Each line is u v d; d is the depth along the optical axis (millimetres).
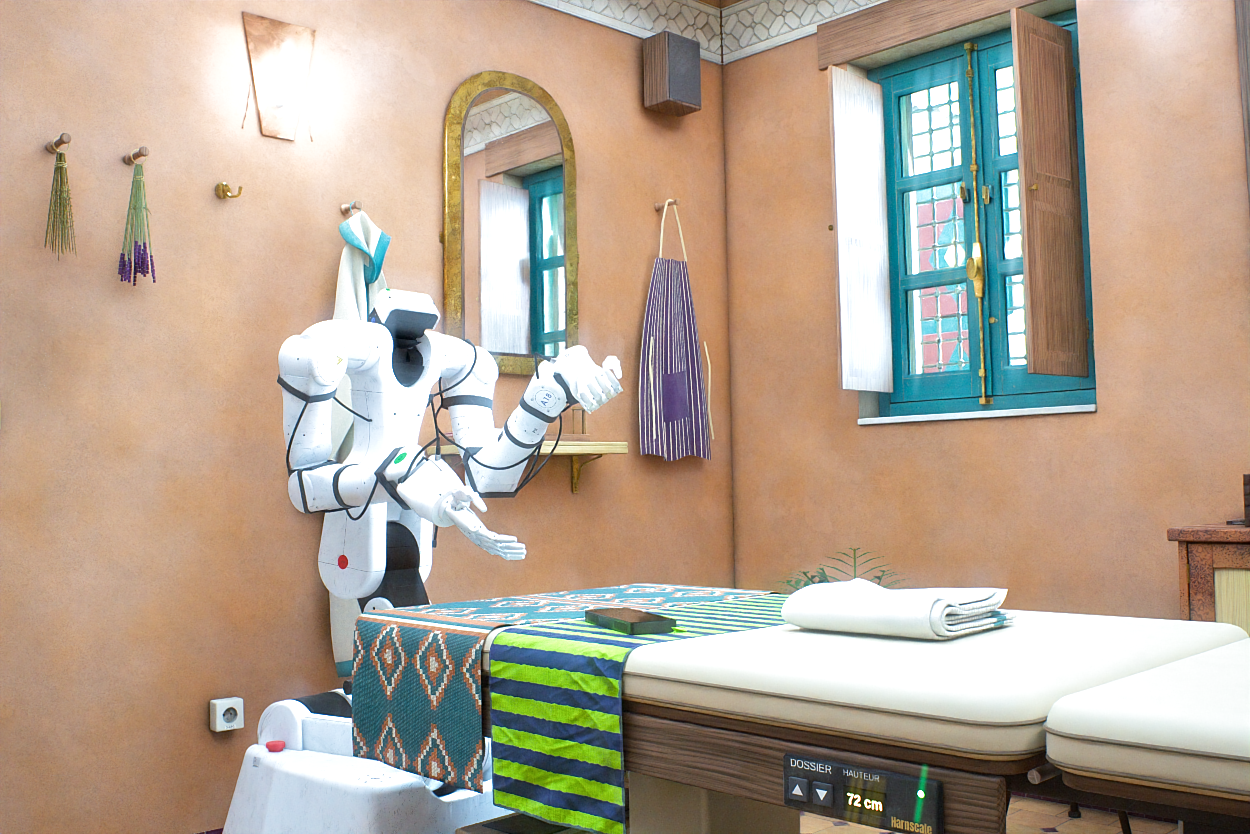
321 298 3161
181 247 2901
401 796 2216
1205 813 1105
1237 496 2996
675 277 4004
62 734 2641
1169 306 3137
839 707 1285
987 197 3631
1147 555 3162
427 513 2102
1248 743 981
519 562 3569
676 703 1459
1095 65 3302
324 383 2323
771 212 4148
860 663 1361
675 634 1648
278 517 3040
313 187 3161
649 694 1495
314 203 3161
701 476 4136
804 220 4042
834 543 3915
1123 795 1069
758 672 1378
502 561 3525
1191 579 2684
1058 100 3366
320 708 2585
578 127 3832
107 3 2800
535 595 2252
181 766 2826
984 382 3630
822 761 1292
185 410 2886
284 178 3104
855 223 3763
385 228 3311
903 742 1224
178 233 2898
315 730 2496
